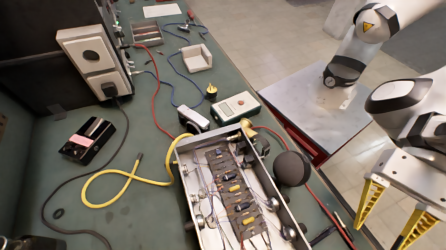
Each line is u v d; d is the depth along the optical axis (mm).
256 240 306
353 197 1314
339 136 670
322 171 1423
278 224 321
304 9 3200
